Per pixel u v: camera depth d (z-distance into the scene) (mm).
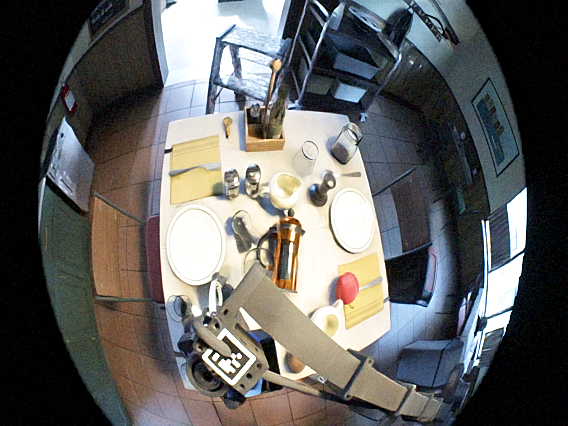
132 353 770
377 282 600
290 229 515
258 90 1021
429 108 2271
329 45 1291
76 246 595
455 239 1931
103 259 398
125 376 622
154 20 802
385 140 1958
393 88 2125
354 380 123
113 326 767
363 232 645
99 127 1172
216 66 931
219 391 111
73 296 379
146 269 1048
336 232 608
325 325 523
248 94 1001
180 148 585
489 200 1066
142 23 719
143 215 1147
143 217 1143
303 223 611
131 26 647
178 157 575
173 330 421
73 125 603
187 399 808
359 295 580
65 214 447
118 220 545
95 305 724
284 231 516
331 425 937
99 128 1169
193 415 756
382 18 1147
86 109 839
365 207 671
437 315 1480
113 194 1093
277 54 823
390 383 128
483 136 1048
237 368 105
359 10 1041
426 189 1967
